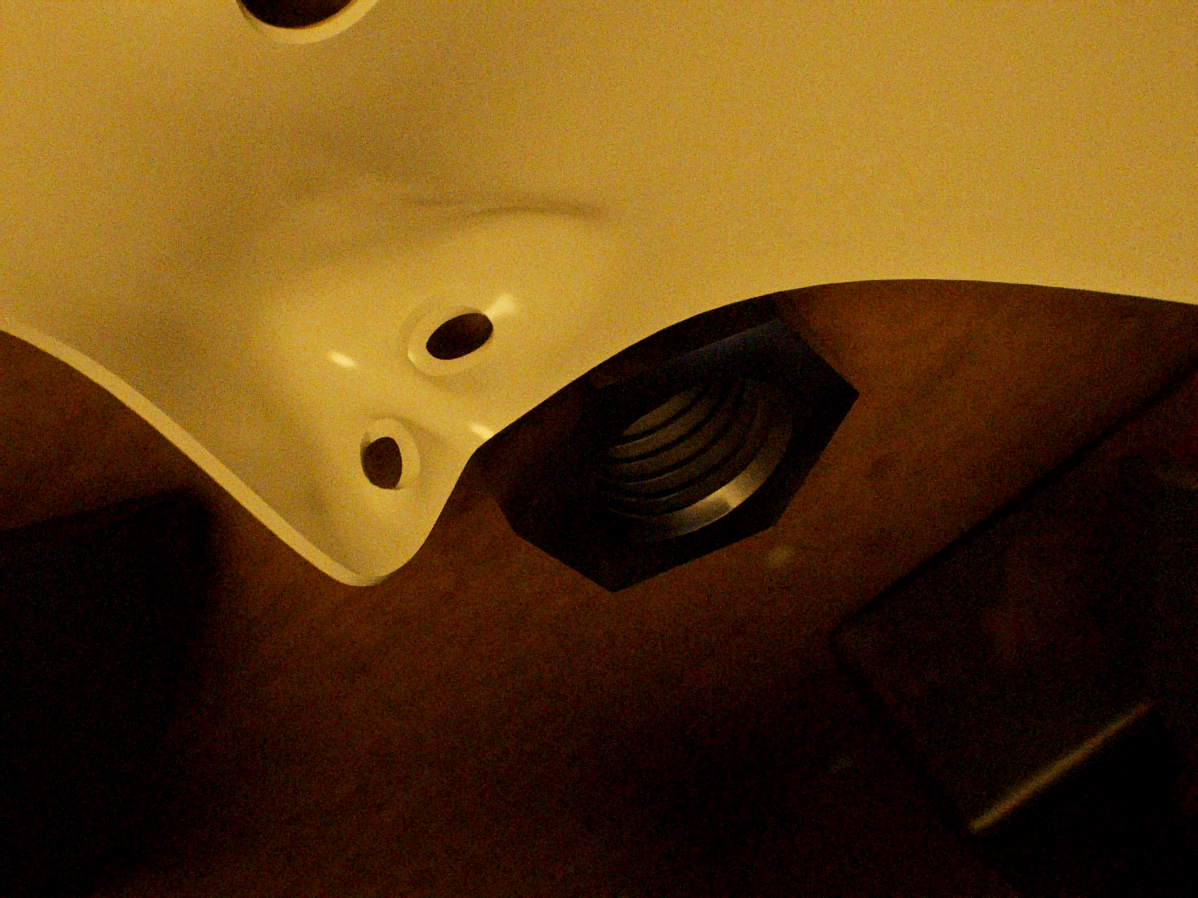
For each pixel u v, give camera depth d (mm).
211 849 231
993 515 251
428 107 142
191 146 136
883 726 248
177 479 185
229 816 228
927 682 245
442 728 234
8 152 134
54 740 143
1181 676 152
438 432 174
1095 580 241
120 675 154
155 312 152
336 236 160
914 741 243
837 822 297
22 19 127
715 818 279
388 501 168
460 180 153
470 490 205
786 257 168
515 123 150
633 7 147
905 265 168
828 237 167
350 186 148
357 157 144
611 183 158
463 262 168
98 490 182
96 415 175
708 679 252
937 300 216
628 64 151
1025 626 242
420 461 170
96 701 150
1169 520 151
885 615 251
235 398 161
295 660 213
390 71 136
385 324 174
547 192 157
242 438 157
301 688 217
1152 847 262
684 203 162
